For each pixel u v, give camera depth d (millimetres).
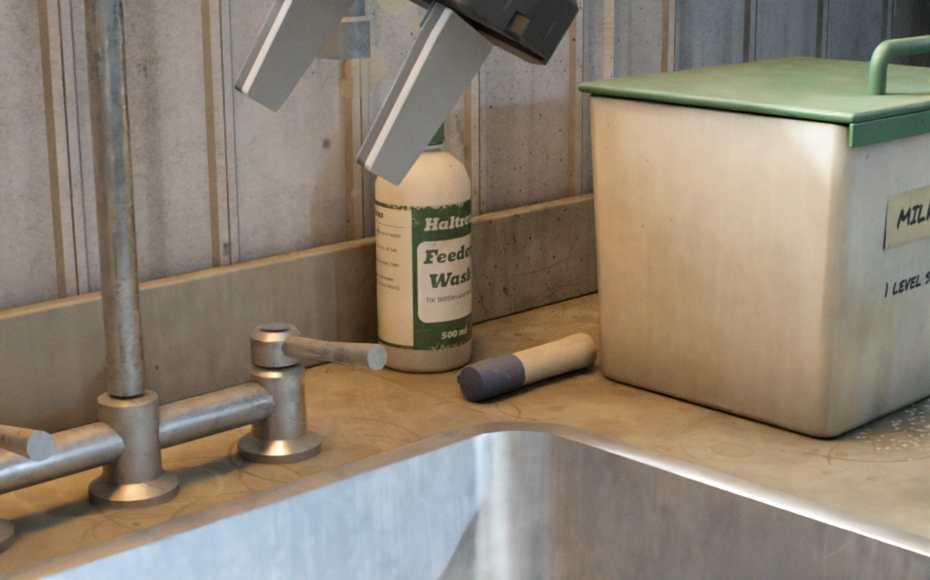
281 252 1108
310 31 563
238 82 556
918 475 901
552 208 1265
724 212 974
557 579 985
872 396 980
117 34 811
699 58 1398
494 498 981
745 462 925
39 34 946
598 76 1308
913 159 951
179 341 1034
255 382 930
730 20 1420
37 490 888
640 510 927
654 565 924
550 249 1272
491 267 1228
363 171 1141
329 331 1123
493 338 1190
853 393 962
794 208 934
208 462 932
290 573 878
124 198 833
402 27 1148
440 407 1030
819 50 1523
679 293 1016
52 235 978
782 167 934
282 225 1104
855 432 975
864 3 1569
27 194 961
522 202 1271
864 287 943
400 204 1073
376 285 1147
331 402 1042
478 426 985
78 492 885
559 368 1080
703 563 896
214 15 1027
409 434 979
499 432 975
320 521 888
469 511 972
